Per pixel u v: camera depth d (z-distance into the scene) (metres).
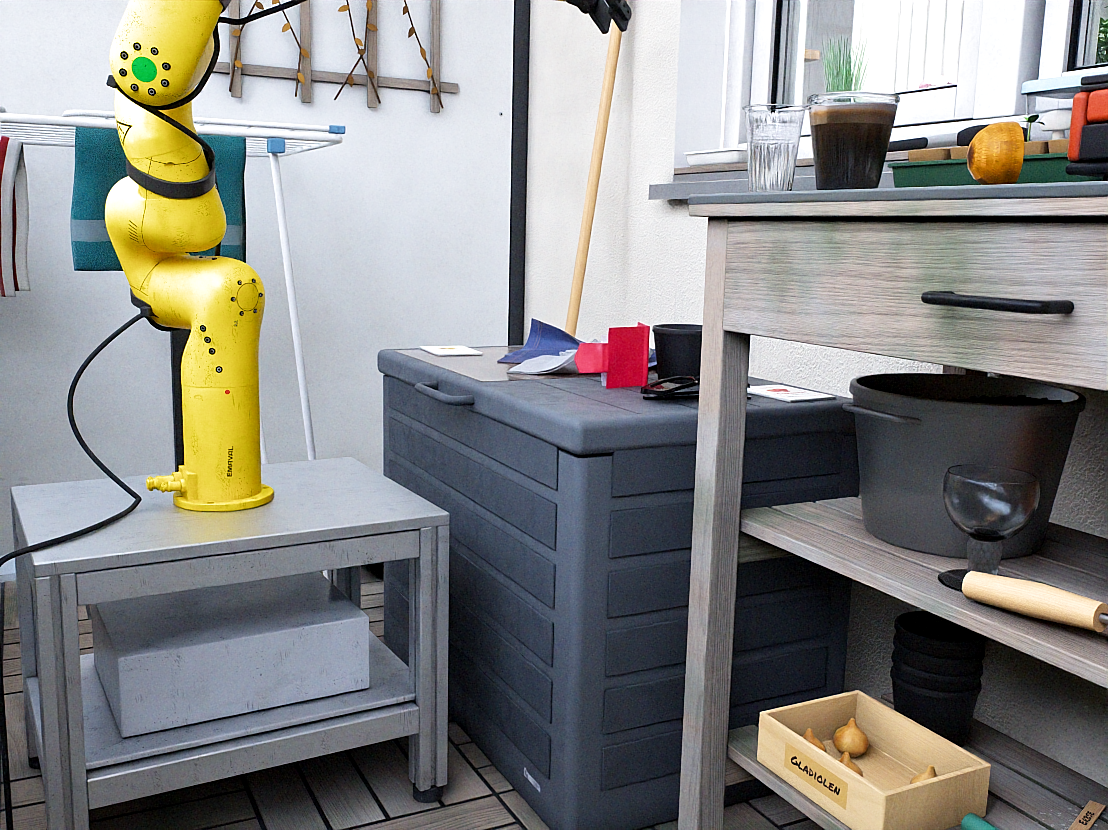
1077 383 0.768
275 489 1.440
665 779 1.351
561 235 2.461
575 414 1.243
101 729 1.266
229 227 1.858
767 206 1.051
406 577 1.789
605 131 2.135
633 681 1.303
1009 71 1.471
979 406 1.027
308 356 2.428
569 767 1.287
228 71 2.241
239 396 1.325
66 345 2.195
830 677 1.454
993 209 0.810
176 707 1.269
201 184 1.234
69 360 2.202
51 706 1.138
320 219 2.389
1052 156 1.050
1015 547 1.080
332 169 2.383
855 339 0.969
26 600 1.415
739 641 1.366
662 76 2.048
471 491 1.506
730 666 1.239
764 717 1.207
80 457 2.242
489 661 1.481
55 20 2.090
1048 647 0.855
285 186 2.342
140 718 1.249
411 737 1.402
